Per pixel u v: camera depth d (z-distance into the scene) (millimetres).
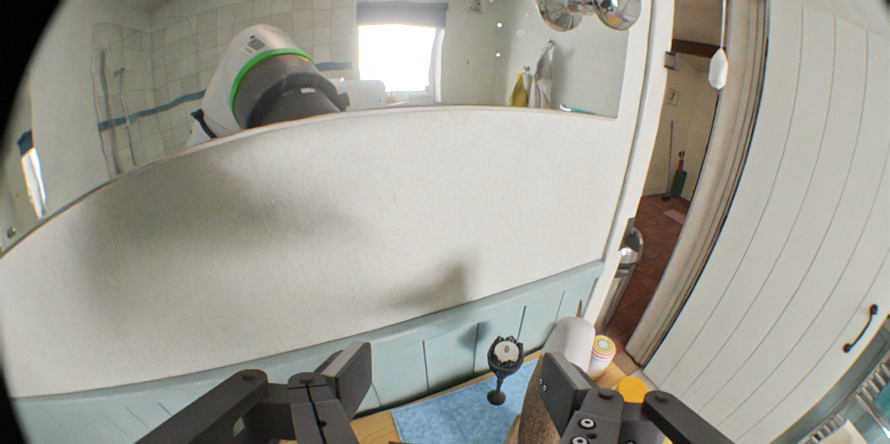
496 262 419
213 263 225
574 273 505
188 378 245
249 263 248
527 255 443
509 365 385
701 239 1048
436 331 399
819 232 524
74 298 113
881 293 275
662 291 1303
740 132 759
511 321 500
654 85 365
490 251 402
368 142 253
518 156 342
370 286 338
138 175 141
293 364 310
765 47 523
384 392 443
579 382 89
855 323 381
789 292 665
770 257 734
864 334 336
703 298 1051
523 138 331
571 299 564
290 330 312
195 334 242
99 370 155
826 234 497
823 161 455
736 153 810
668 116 3465
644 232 2997
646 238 2873
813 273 563
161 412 235
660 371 1317
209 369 269
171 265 196
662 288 1300
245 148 196
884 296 261
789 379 646
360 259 314
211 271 227
